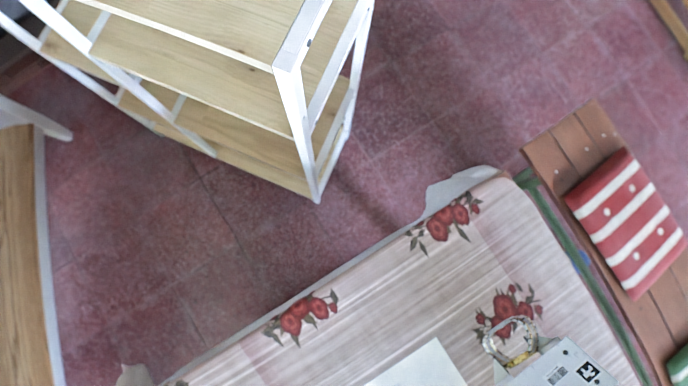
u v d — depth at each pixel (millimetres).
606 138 996
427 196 793
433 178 1434
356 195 1422
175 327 1349
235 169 1432
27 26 1342
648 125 1476
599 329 621
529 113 1474
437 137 1456
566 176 980
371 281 631
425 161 1443
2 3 1196
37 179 1195
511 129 1464
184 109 961
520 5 1543
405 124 1462
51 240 1387
